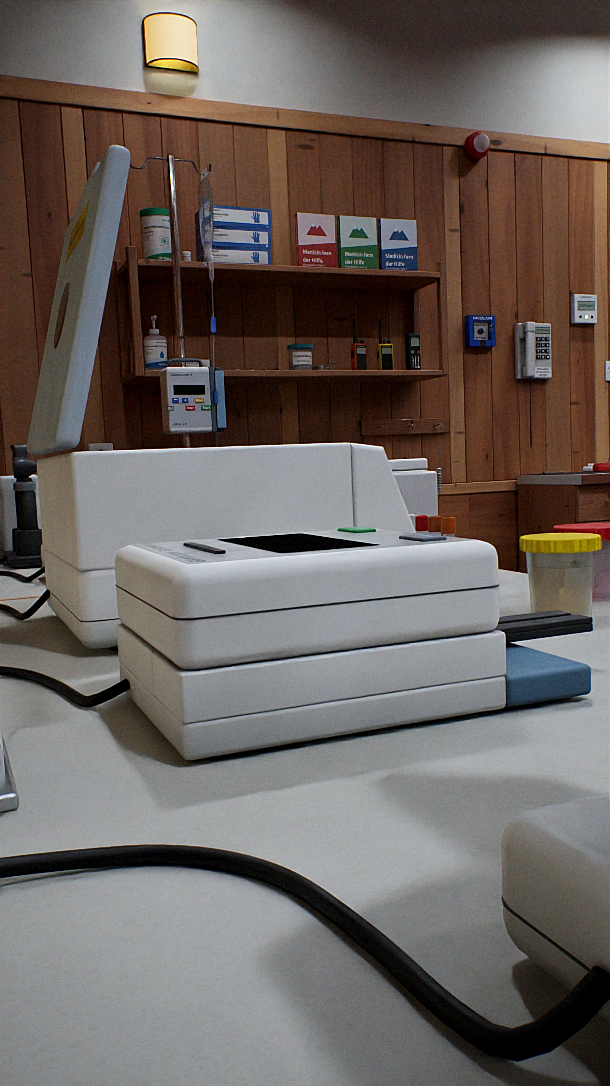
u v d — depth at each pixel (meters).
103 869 0.337
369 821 0.371
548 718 0.504
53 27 3.041
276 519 0.768
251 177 3.328
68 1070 0.226
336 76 3.426
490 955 0.268
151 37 3.114
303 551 0.488
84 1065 0.228
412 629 0.487
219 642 0.446
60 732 0.518
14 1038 0.240
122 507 0.718
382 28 3.482
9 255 3.035
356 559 0.474
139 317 2.967
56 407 0.729
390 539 0.539
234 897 0.311
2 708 0.578
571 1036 0.230
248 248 3.148
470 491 3.763
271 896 0.310
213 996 0.254
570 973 0.234
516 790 0.398
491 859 0.331
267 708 0.458
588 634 0.730
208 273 3.118
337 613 0.469
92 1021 0.245
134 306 2.958
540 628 0.599
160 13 3.094
